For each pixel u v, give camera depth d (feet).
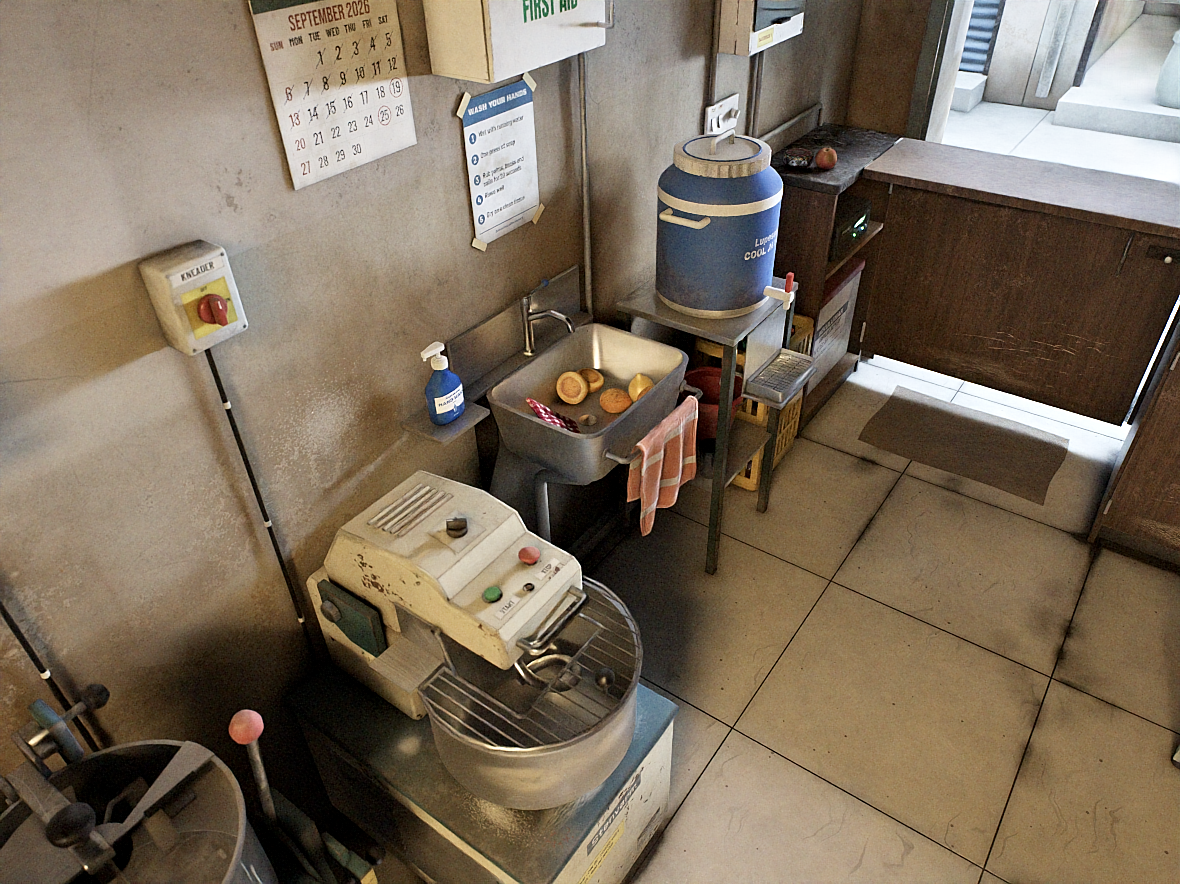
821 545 8.439
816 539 8.509
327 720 5.234
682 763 6.568
